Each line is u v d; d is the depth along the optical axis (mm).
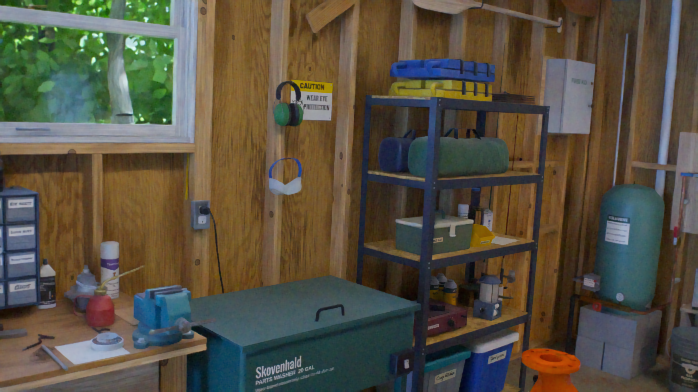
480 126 3834
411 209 3673
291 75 3008
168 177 2661
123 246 2568
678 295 4344
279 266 2986
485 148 3251
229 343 2051
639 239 4118
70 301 2315
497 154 3315
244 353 2009
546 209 4635
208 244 2722
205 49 2602
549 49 4411
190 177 2663
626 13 4579
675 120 4375
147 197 2610
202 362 2179
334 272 3283
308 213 3179
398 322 2465
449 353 3301
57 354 1828
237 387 2031
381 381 2444
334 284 2742
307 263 3214
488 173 3325
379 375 2432
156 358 1923
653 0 4435
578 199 4788
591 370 4288
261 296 2515
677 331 4065
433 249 3097
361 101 3319
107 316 2079
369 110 3189
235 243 2919
